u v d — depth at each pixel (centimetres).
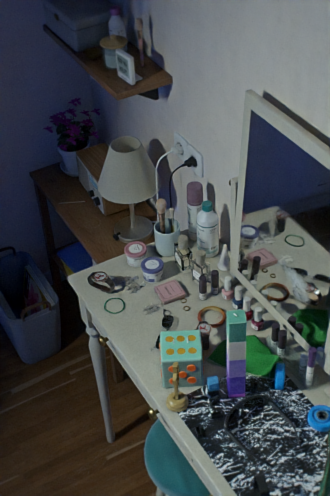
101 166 273.7
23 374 301.9
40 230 320.5
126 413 285.8
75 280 228.7
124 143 252.4
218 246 233.0
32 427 283.1
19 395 294.3
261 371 199.2
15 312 319.8
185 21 211.2
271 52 180.1
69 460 271.9
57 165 299.4
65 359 306.6
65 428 282.1
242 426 187.6
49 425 283.4
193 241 239.2
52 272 326.0
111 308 219.4
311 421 185.0
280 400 192.8
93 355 246.7
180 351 193.0
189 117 229.9
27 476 267.9
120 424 282.3
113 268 231.8
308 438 184.1
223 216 233.2
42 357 305.4
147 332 212.0
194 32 209.0
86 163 275.6
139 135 269.0
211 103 214.7
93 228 270.1
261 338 208.4
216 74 206.5
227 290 218.0
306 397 193.1
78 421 284.1
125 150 255.6
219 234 240.2
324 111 170.2
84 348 310.4
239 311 180.2
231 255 220.3
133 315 217.0
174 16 215.7
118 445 275.6
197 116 225.0
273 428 186.7
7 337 316.8
